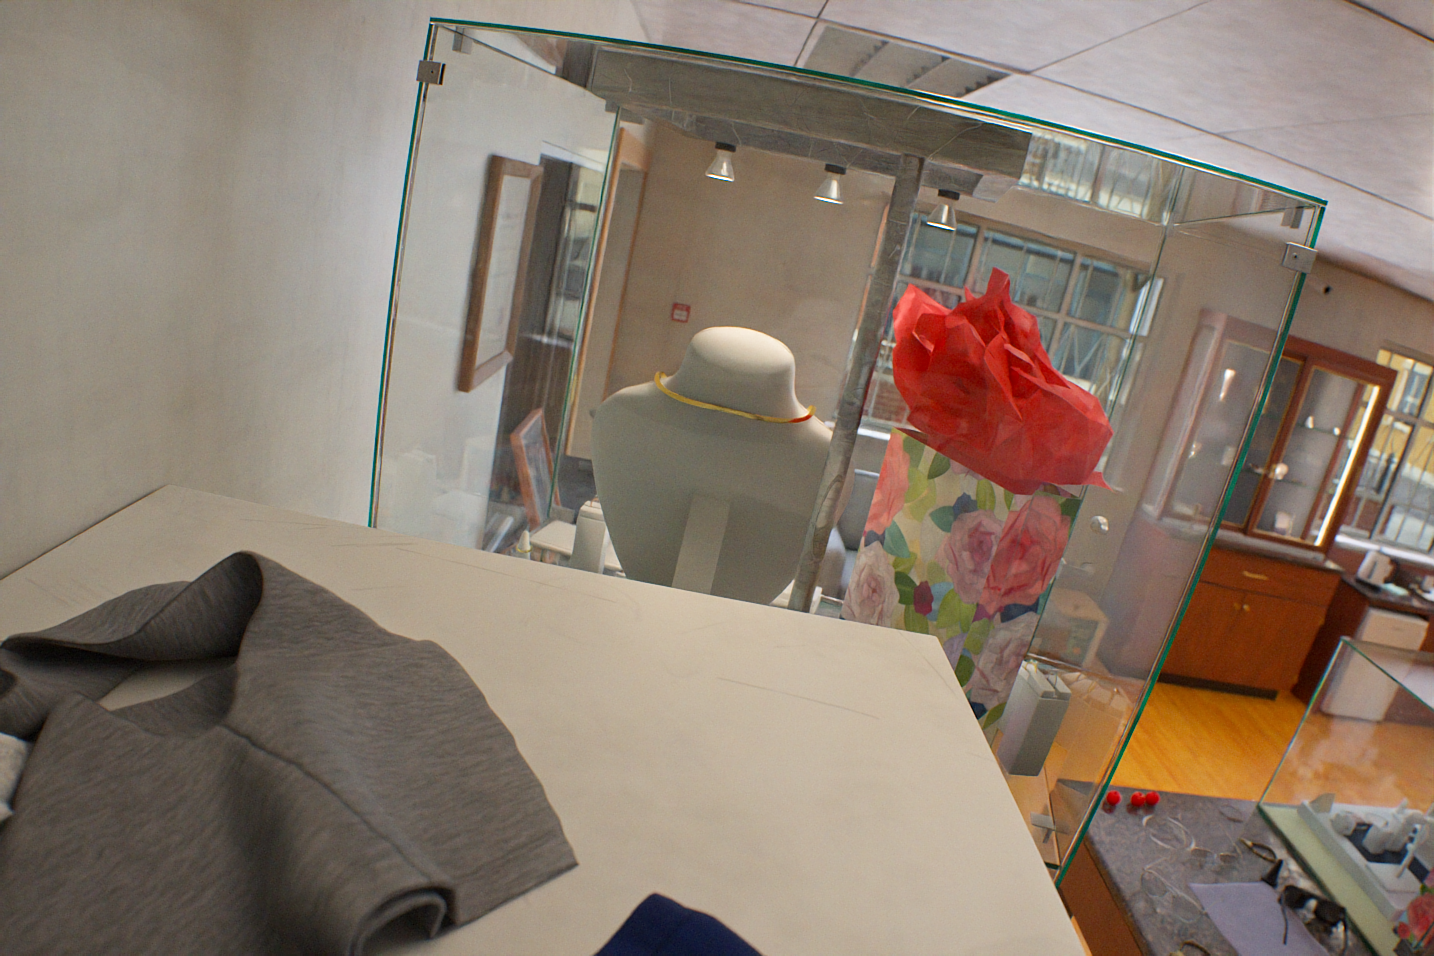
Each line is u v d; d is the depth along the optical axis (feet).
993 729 2.997
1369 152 6.119
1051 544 2.746
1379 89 4.627
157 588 1.466
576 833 1.263
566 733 1.500
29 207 1.375
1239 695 15.298
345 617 1.461
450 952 1.000
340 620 1.452
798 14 7.151
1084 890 5.299
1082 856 5.437
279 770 1.043
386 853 0.939
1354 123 5.531
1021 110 9.023
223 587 1.368
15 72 1.239
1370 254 11.300
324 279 2.819
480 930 1.046
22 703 1.086
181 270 1.953
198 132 1.870
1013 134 2.182
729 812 1.387
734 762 1.523
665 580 3.493
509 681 1.615
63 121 1.402
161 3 1.582
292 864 0.916
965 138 2.215
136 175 1.679
